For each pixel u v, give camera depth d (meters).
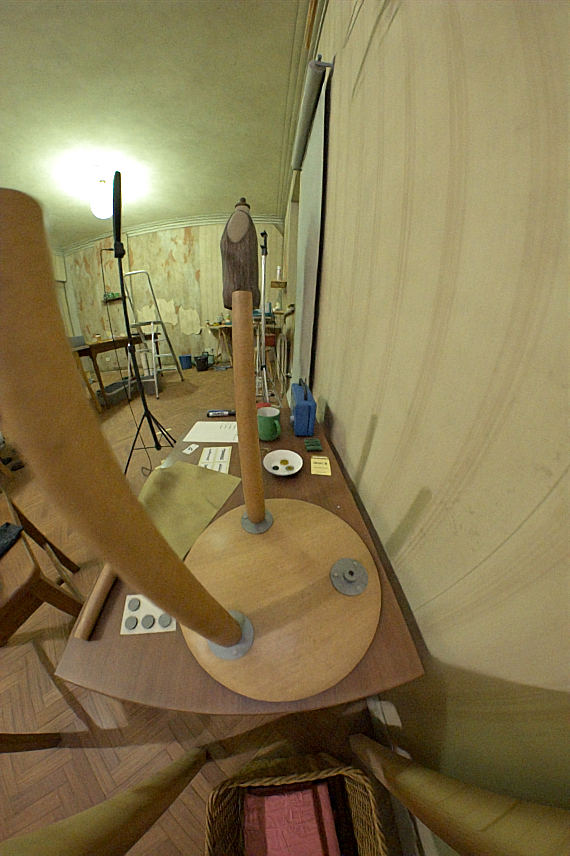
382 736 0.193
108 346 1.745
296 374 1.473
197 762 0.136
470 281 0.160
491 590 0.134
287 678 0.153
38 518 0.610
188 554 0.293
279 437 0.676
